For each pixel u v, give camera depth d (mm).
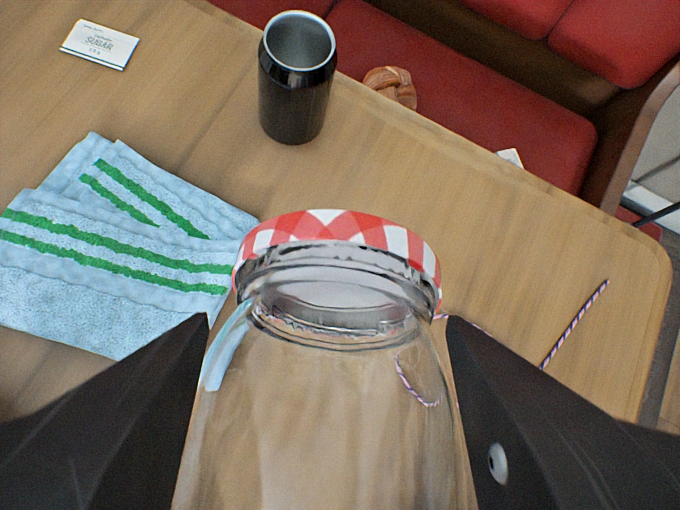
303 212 130
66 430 71
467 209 489
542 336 461
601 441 71
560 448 69
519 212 497
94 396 80
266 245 129
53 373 387
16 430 71
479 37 983
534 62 975
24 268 379
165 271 398
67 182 419
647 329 482
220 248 412
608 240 504
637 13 755
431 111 854
